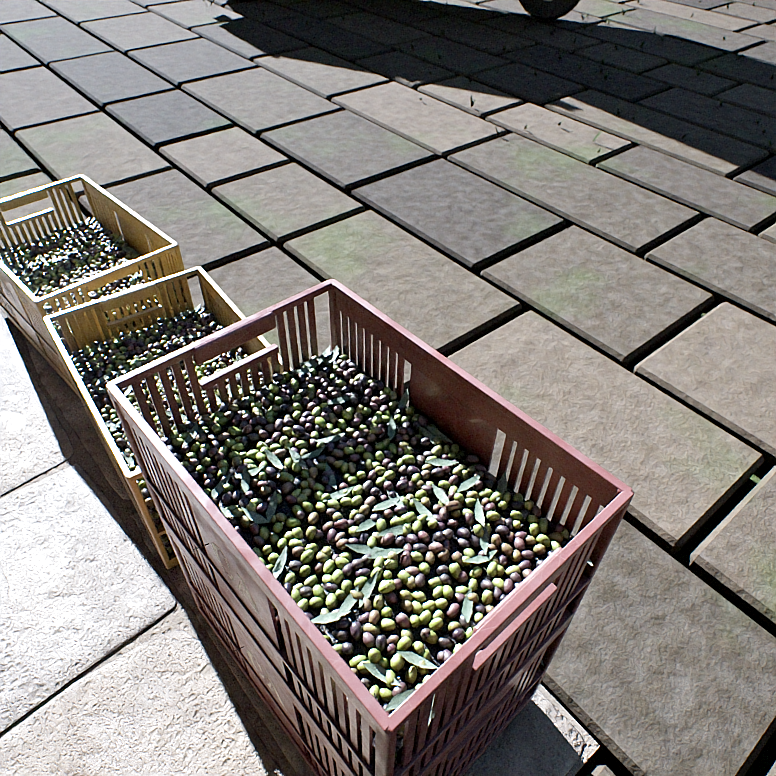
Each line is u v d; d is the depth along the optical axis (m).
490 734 0.979
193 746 1.025
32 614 1.177
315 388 0.949
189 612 1.194
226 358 1.391
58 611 1.182
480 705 0.751
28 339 1.721
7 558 1.260
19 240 1.778
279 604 0.573
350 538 0.744
